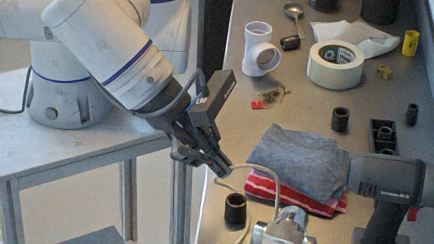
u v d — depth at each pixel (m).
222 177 1.320
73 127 1.855
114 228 2.387
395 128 1.594
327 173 1.443
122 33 1.223
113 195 2.871
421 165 1.174
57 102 1.833
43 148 1.801
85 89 1.834
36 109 1.856
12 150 1.791
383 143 1.562
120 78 1.232
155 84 1.239
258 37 1.712
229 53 1.837
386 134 1.557
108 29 1.214
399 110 1.694
